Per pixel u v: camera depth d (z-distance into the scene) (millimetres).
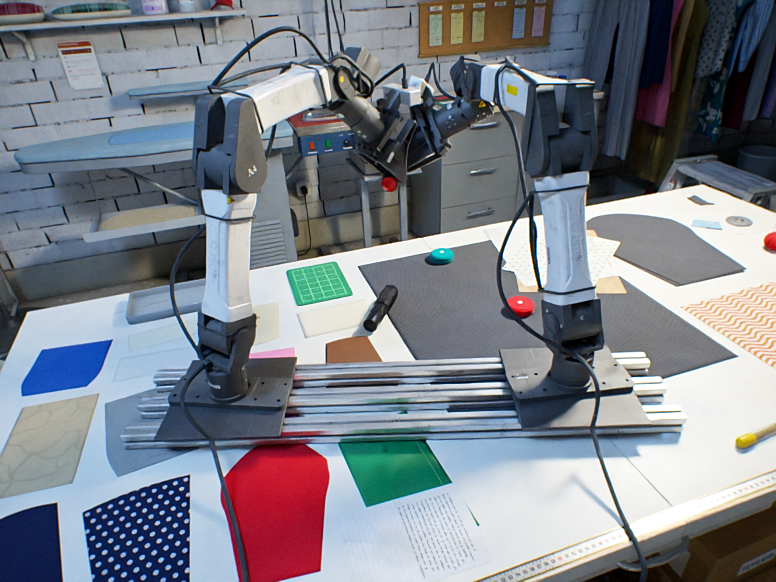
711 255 1313
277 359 977
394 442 844
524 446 826
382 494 762
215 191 763
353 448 837
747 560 1259
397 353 1038
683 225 1464
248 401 869
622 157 3243
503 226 1515
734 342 1022
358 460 816
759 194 1989
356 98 937
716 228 1433
